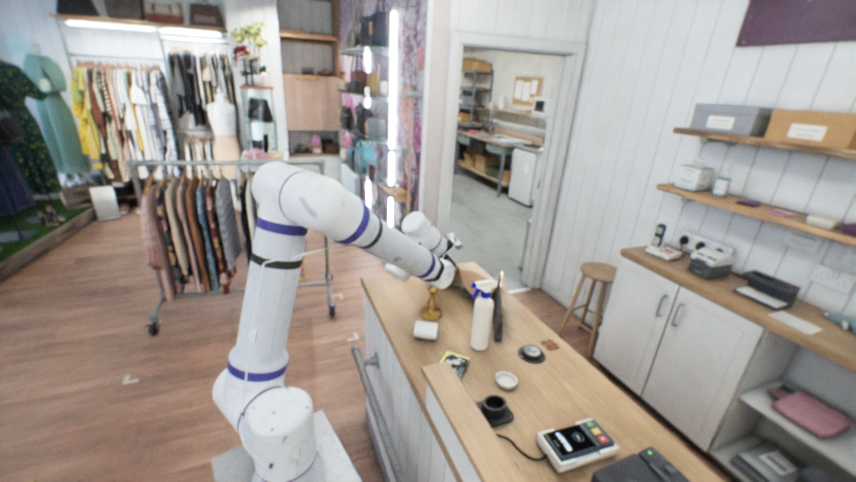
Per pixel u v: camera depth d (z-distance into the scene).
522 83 6.857
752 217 2.017
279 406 0.979
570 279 3.330
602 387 1.219
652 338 2.214
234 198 5.020
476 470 0.791
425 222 1.430
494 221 5.445
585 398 1.172
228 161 2.715
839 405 1.760
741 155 2.036
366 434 2.092
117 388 2.307
